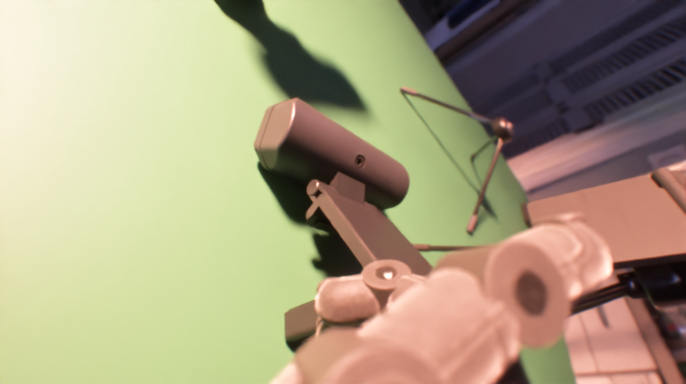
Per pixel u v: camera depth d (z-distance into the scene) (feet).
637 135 3.227
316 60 1.009
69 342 0.340
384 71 1.433
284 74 0.846
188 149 0.542
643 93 5.219
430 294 0.185
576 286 0.203
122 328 0.378
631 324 3.644
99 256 0.391
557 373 1.426
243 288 0.510
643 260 0.452
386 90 1.351
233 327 0.472
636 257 0.455
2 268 0.327
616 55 6.471
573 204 0.578
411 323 0.170
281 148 0.550
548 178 3.743
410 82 1.656
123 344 0.372
